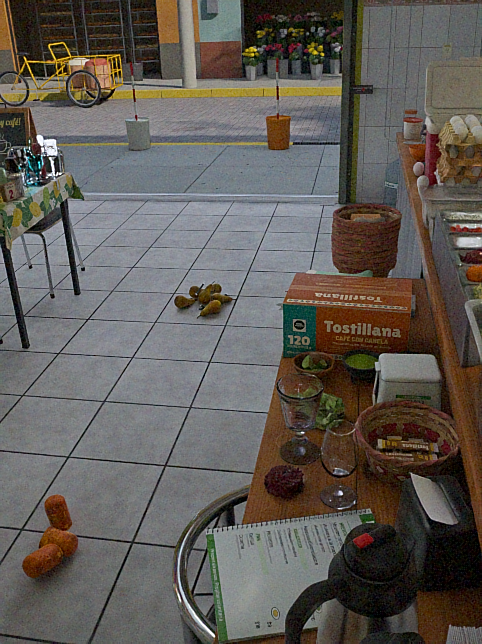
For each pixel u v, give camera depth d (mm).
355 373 1449
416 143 3073
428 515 921
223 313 3659
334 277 1669
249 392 2911
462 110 2390
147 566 2023
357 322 1516
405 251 2782
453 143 1953
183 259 4454
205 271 4241
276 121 7433
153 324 3565
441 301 1480
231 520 1255
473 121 2063
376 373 1386
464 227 1580
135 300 3864
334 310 1516
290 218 5204
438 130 2237
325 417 1338
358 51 4995
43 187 3383
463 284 1254
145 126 7803
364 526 737
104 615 1862
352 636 719
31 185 3428
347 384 1483
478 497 903
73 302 3871
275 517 1109
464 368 1212
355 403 1413
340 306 1511
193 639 1041
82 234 5031
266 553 1028
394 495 1147
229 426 2683
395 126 5204
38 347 3370
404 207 2961
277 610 929
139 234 4978
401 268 2982
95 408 2838
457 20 4778
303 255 4441
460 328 1235
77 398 2915
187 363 3165
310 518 1094
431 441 1246
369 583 694
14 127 5237
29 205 3219
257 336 3393
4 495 2343
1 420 2778
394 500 1135
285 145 7601
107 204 5773
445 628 898
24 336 3328
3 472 2462
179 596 1037
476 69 2362
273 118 7688
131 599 1911
